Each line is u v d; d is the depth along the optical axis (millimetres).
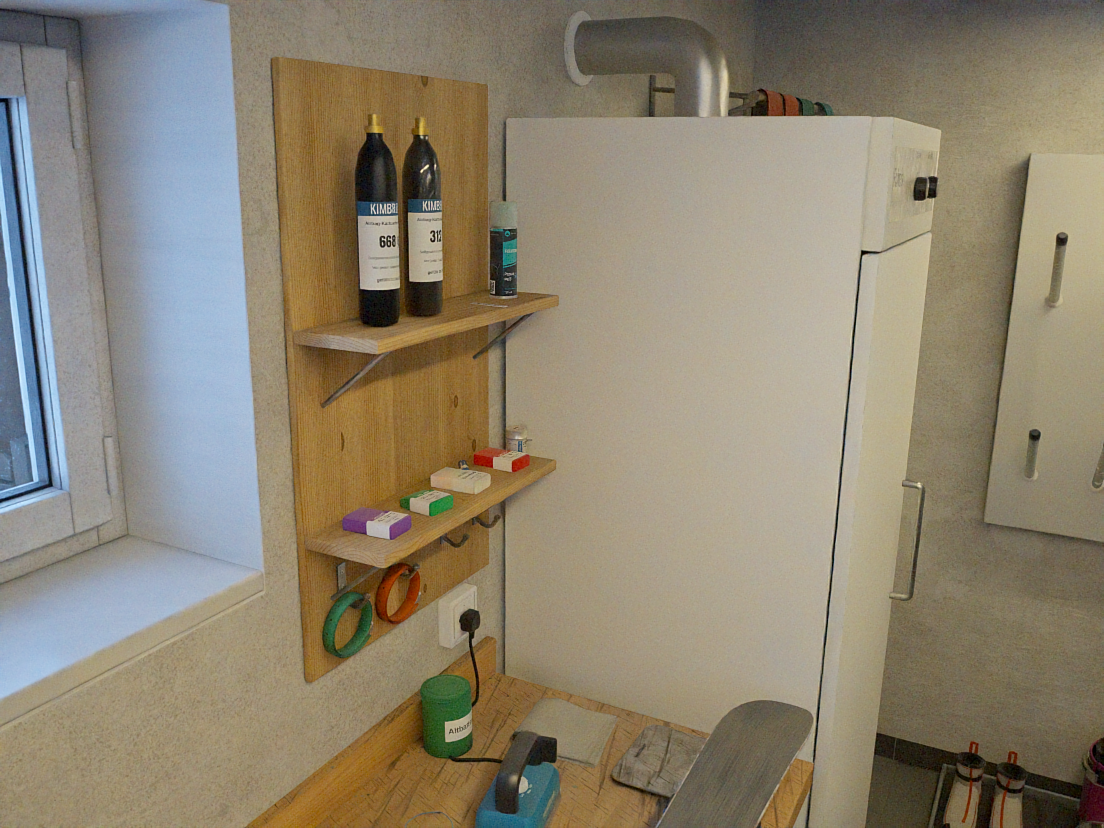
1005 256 2622
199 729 1199
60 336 1219
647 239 1557
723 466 1580
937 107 2621
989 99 2558
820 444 1497
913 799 2888
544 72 1749
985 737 2929
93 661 1049
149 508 1350
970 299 2687
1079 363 2527
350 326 1267
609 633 1753
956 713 2955
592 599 1754
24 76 1134
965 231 2656
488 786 1493
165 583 1226
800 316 1469
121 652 1081
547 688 1774
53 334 1211
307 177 1222
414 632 1606
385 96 1337
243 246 1164
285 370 1255
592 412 1672
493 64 1597
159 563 1286
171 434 1295
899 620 2977
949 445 2797
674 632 1690
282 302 1234
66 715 1023
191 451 1284
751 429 1544
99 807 1076
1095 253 2455
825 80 2741
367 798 1460
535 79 1724
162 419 1297
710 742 1375
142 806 1132
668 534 1654
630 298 1593
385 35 1344
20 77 1128
